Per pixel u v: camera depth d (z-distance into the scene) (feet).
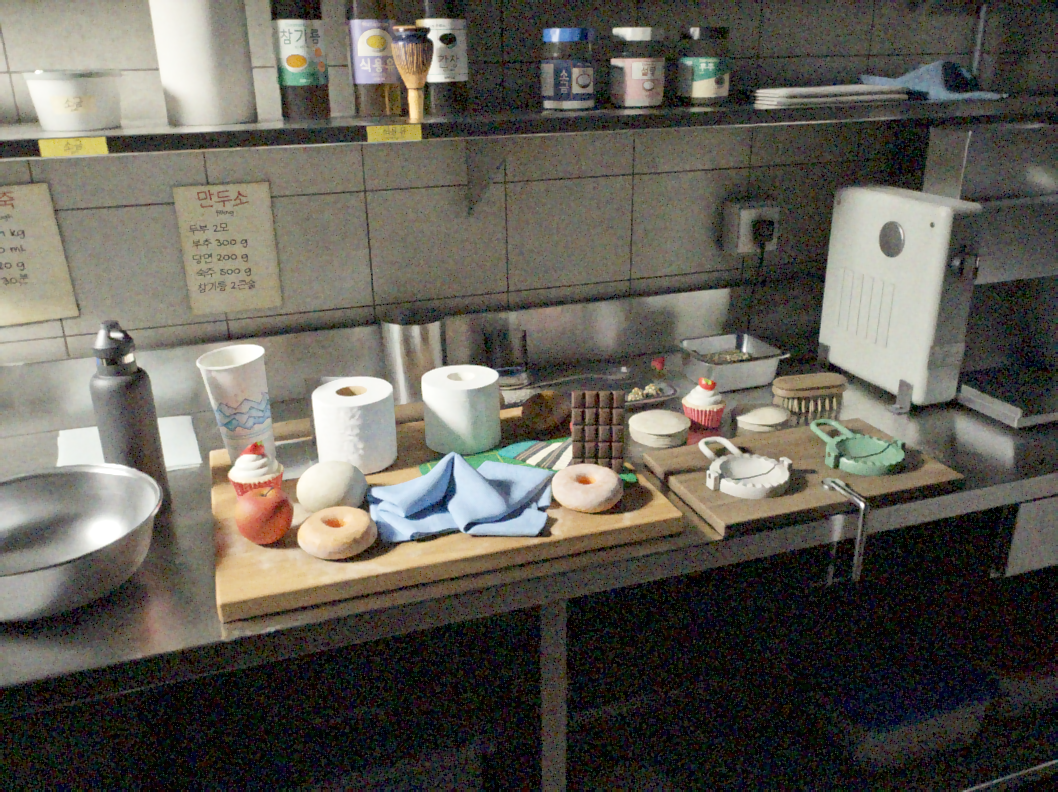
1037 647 5.509
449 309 5.456
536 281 5.582
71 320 4.779
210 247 4.874
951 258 4.618
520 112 4.615
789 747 5.262
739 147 5.730
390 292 5.300
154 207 4.726
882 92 5.006
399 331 4.918
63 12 4.306
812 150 5.912
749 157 5.777
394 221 5.166
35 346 4.764
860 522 3.832
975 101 5.052
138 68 4.488
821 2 5.578
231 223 4.868
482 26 4.962
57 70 4.378
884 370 5.097
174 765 5.897
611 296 5.788
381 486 3.999
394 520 3.645
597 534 3.616
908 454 4.314
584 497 3.702
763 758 5.242
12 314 4.666
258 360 4.036
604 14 5.161
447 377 4.357
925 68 5.169
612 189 5.541
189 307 4.955
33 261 4.614
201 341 5.038
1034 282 5.302
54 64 4.365
